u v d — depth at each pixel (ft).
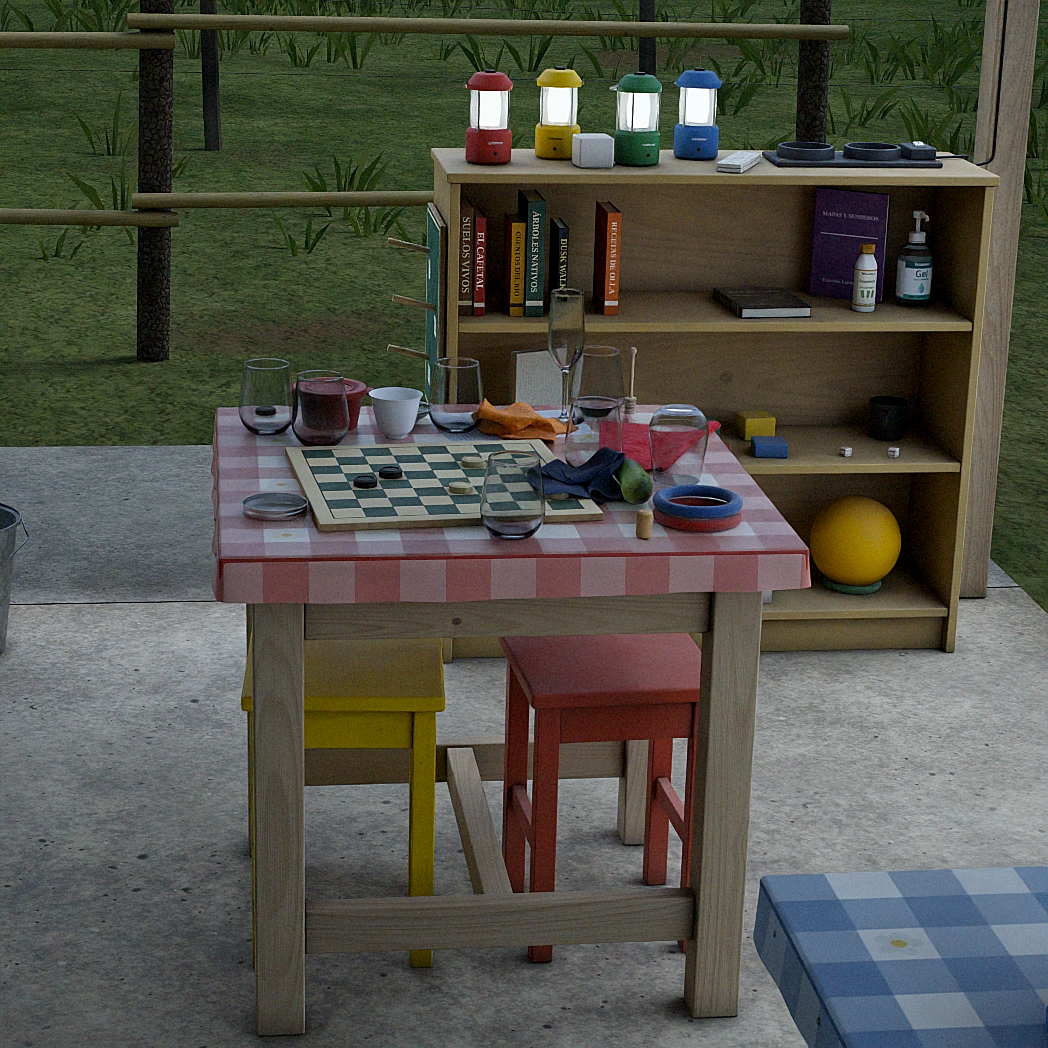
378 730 11.341
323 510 10.625
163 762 14.116
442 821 13.401
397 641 11.966
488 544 10.330
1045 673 15.977
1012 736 14.865
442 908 10.996
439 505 10.748
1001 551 18.611
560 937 11.122
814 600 16.317
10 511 15.847
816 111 24.138
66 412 22.039
